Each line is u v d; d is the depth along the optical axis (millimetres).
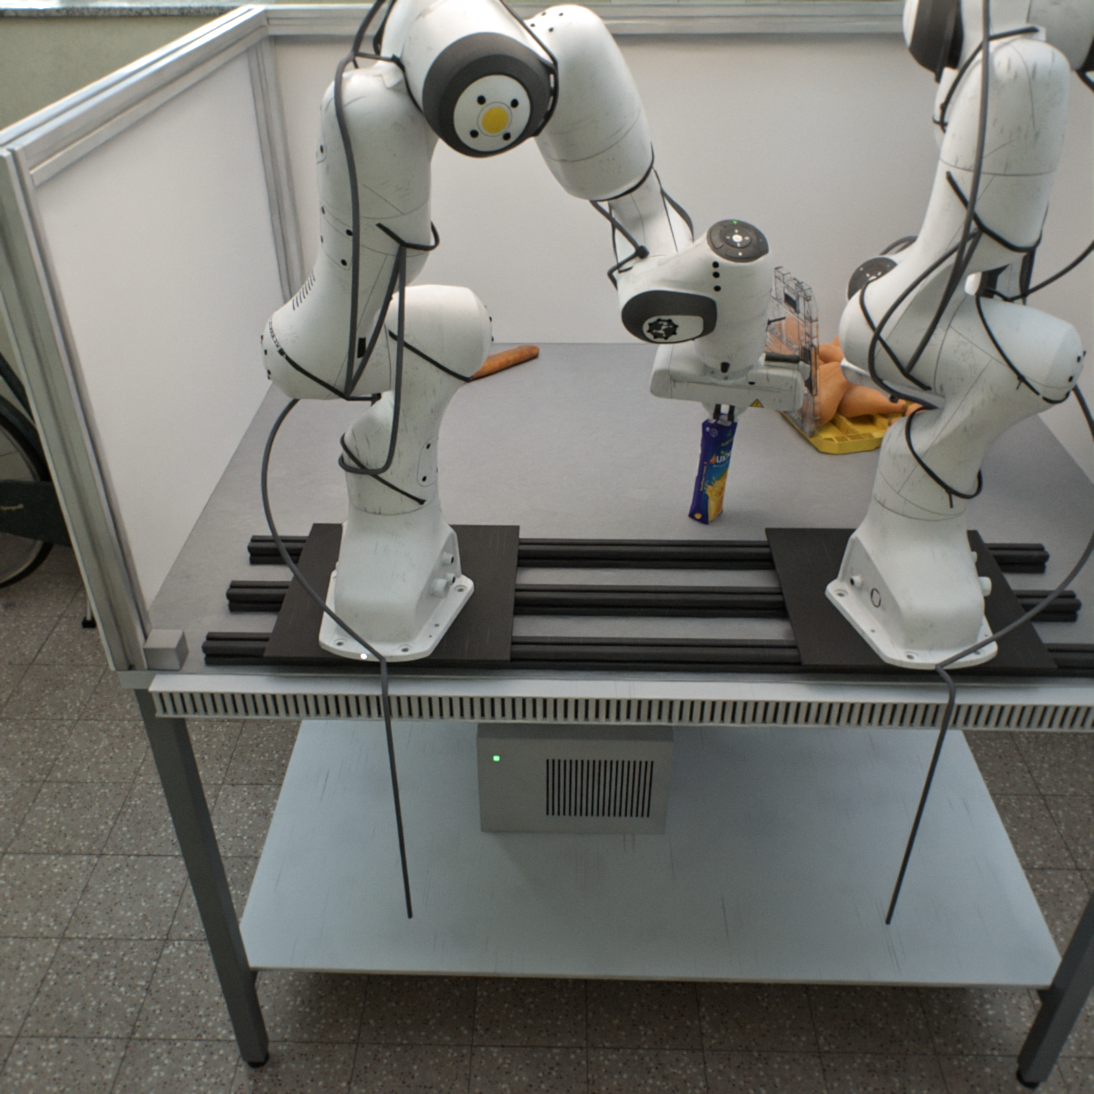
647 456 1716
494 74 867
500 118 888
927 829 1918
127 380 1309
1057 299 1758
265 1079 1779
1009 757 2385
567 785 1847
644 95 1838
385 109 931
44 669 2664
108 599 1227
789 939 1729
